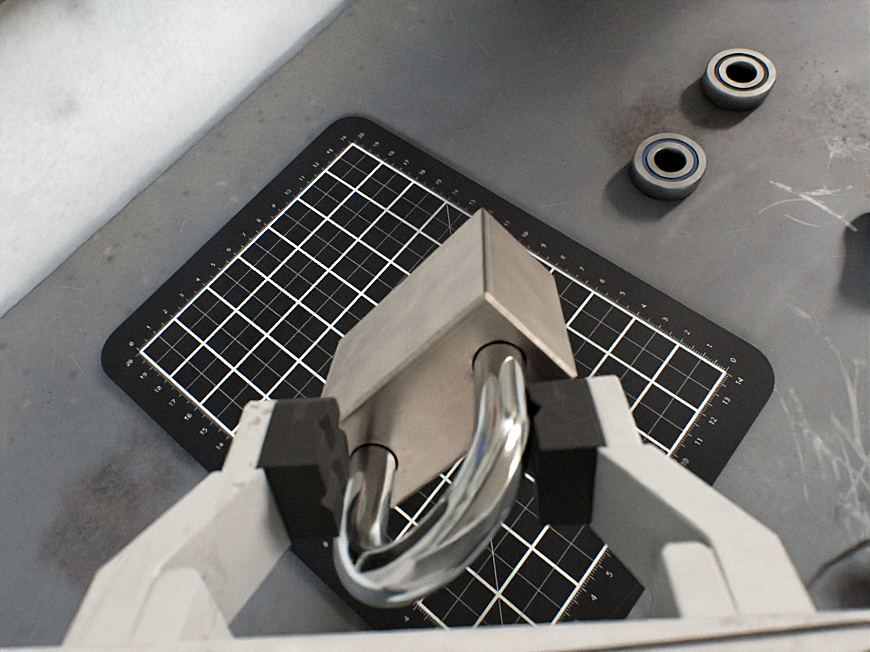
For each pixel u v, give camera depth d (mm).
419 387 115
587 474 93
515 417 93
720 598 68
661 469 84
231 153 409
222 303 359
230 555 90
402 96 414
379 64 428
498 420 92
